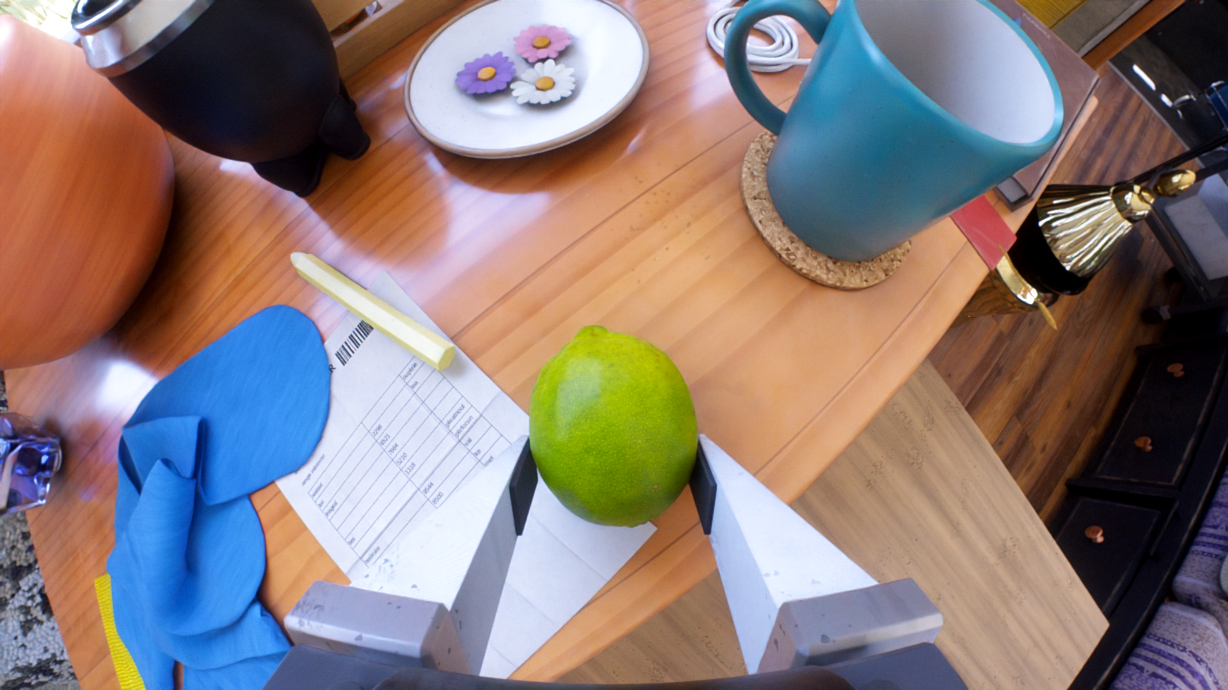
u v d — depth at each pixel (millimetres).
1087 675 426
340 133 172
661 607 149
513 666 143
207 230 195
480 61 193
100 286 135
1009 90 96
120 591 139
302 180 183
